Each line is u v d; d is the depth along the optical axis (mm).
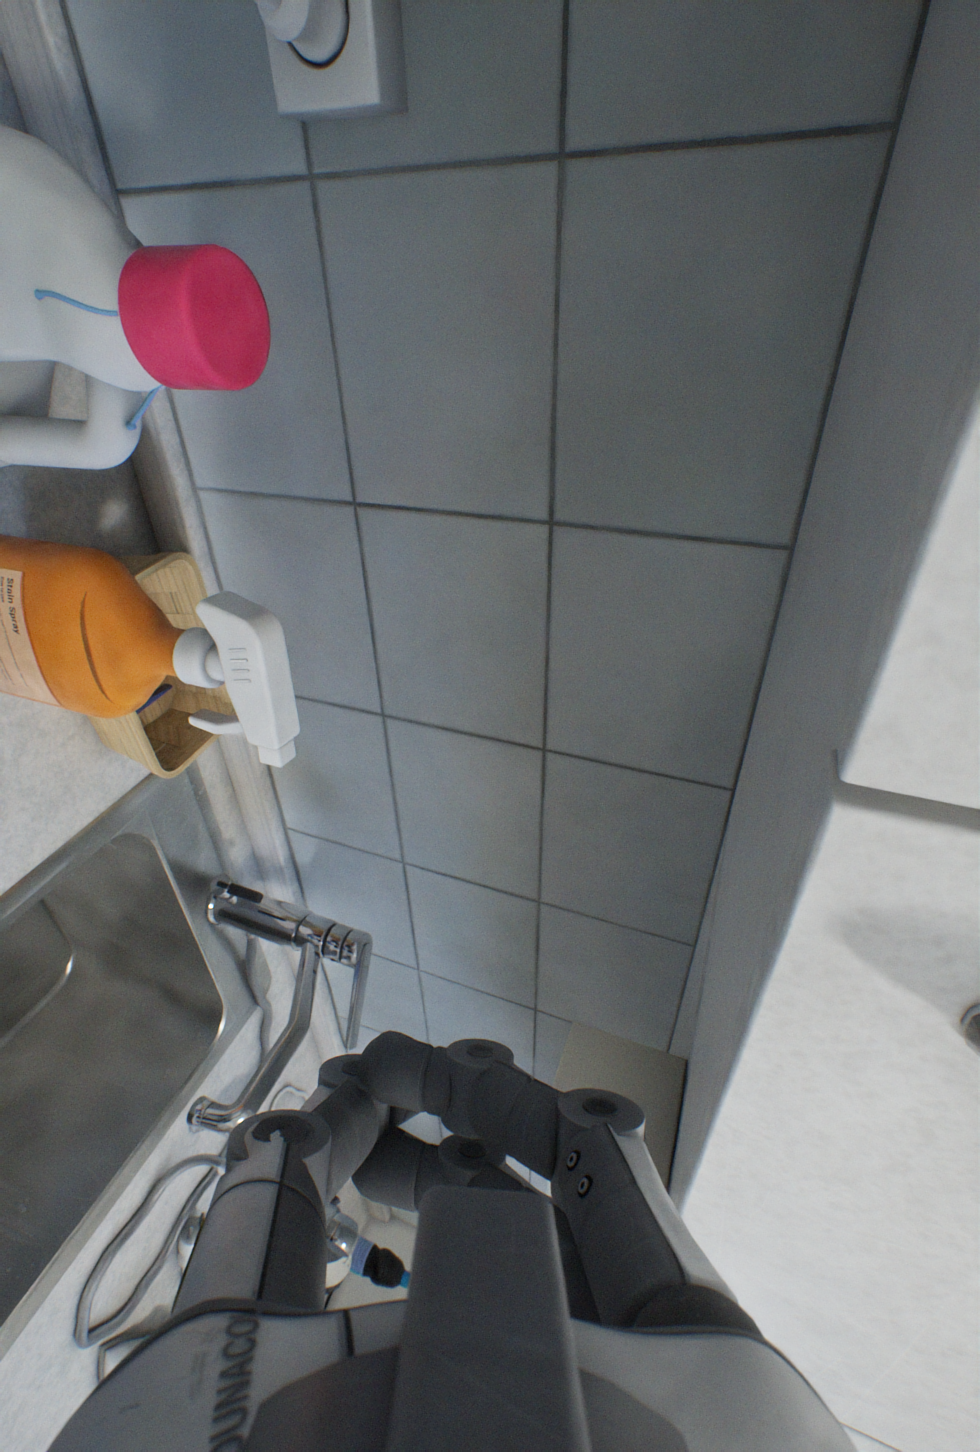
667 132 339
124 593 391
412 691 612
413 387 459
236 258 277
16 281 275
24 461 356
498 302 410
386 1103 160
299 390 492
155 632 390
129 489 571
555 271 390
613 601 490
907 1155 162
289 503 550
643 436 421
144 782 646
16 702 514
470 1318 56
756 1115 177
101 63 422
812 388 374
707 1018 331
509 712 583
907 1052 144
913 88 281
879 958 133
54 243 269
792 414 384
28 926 833
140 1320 806
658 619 484
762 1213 204
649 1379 69
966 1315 191
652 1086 381
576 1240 112
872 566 146
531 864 679
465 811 672
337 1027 1050
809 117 317
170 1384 68
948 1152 156
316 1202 120
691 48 320
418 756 655
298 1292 98
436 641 571
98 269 273
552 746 585
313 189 415
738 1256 225
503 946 774
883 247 263
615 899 660
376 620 583
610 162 354
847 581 177
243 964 857
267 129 407
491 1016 869
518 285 401
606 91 339
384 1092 157
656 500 439
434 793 675
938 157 175
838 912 130
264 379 498
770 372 377
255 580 610
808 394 376
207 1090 840
